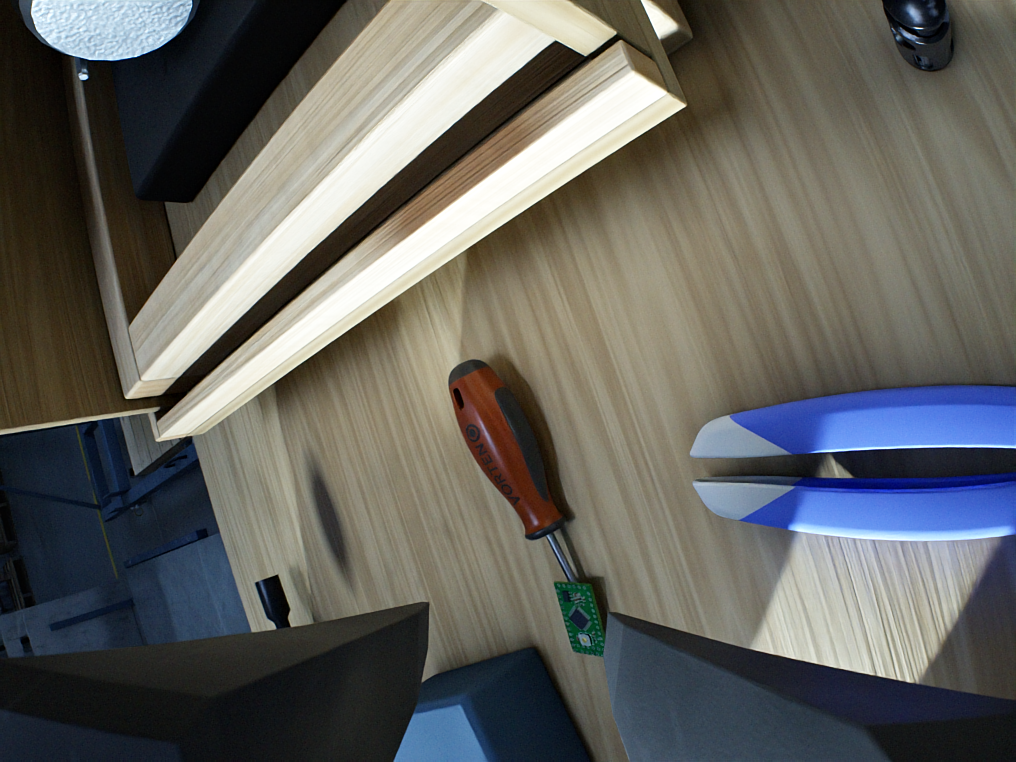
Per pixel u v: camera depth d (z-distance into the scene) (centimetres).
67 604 333.0
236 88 23.4
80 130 30.9
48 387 28.6
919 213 15.7
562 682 26.7
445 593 30.7
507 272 25.1
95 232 30.8
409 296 28.9
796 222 17.8
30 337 28.5
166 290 25.6
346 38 21.2
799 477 18.6
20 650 305.9
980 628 16.1
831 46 16.2
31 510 537.4
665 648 8.5
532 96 16.5
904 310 16.3
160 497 294.6
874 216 16.4
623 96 13.9
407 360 29.7
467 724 23.5
